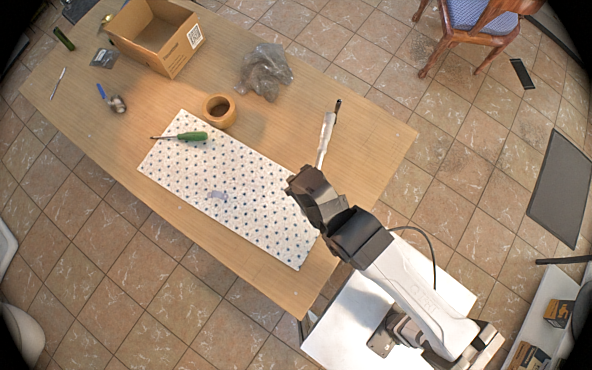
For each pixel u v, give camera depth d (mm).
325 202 413
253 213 817
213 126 869
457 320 360
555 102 1906
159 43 957
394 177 1735
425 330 380
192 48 927
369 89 1882
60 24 2023
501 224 1674
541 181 1742
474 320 385
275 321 1530
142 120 887
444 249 1635
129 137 873
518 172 1759
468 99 1881
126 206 1667
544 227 1669
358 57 1941
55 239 1609
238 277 1582
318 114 900
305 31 1988
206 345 1492
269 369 1469
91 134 875
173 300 1545
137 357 1465
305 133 884
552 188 1732
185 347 1487
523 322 1531
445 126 1826
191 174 842
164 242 1621
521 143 1811
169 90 914
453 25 1474
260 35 1974
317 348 766
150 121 887
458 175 1746
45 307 1508
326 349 765
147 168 845
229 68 937
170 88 916
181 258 1601
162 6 895
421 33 2010
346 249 396
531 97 1906
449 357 349
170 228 1641
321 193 405
